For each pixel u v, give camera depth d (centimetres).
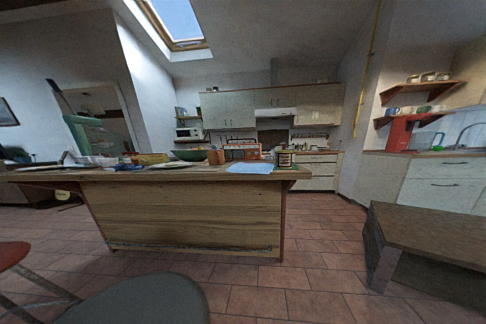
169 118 230.3
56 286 53.4
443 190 114.8
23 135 205.8
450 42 124.9
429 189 115.6
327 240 116.6
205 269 92.3
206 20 155.3
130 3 145.6
